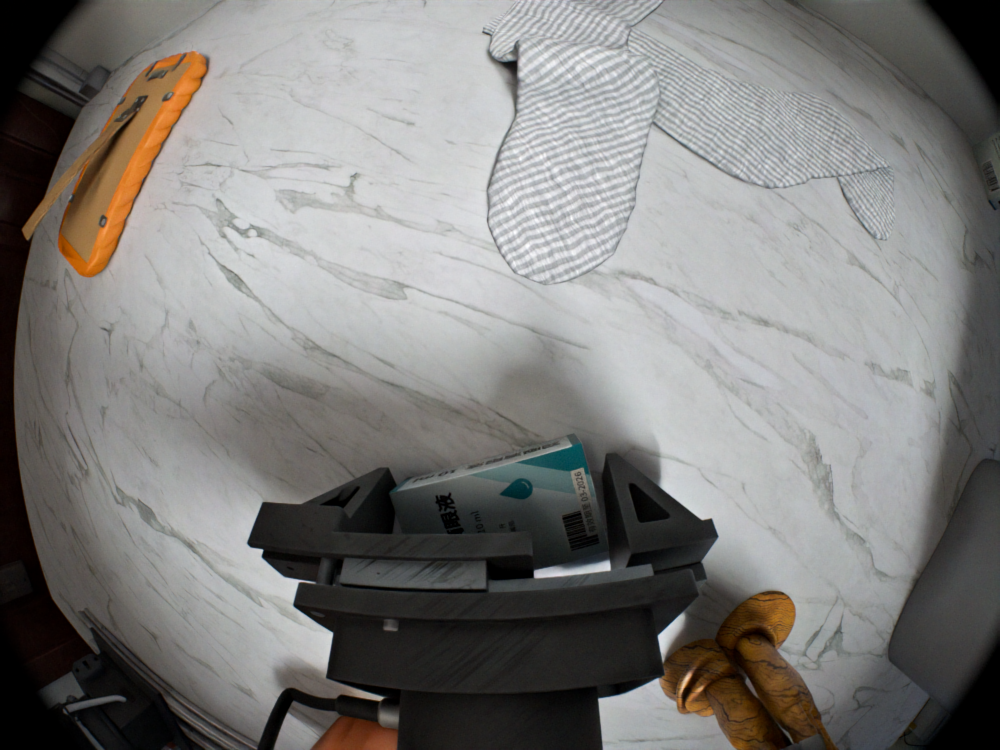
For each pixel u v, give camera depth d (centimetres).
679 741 15.4
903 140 14.0
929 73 10.2
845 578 14.7
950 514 13.6
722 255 15.5
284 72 17.4
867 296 14.8
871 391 14.8
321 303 16.9
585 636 7.5
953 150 12.9
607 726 15.8
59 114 19.0
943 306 14.0
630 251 15.9
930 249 14.0
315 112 17.1
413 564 9.3
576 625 7.7
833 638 14.6
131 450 18.2
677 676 14.3
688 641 15.5
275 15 17.7
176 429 17.7
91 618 19.1
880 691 13.5
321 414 16.9
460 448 16.4
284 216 17.1
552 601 8.0
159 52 19.2
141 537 18.2
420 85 16.6
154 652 18.7
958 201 13.3
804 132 14.5
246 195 17.4
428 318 16.5
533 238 15.7
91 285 18.9
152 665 18.8
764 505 15.3
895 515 14.4
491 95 16.3
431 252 16.5
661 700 15.6
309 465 16.9
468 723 6.2
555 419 16.1
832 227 14.9
